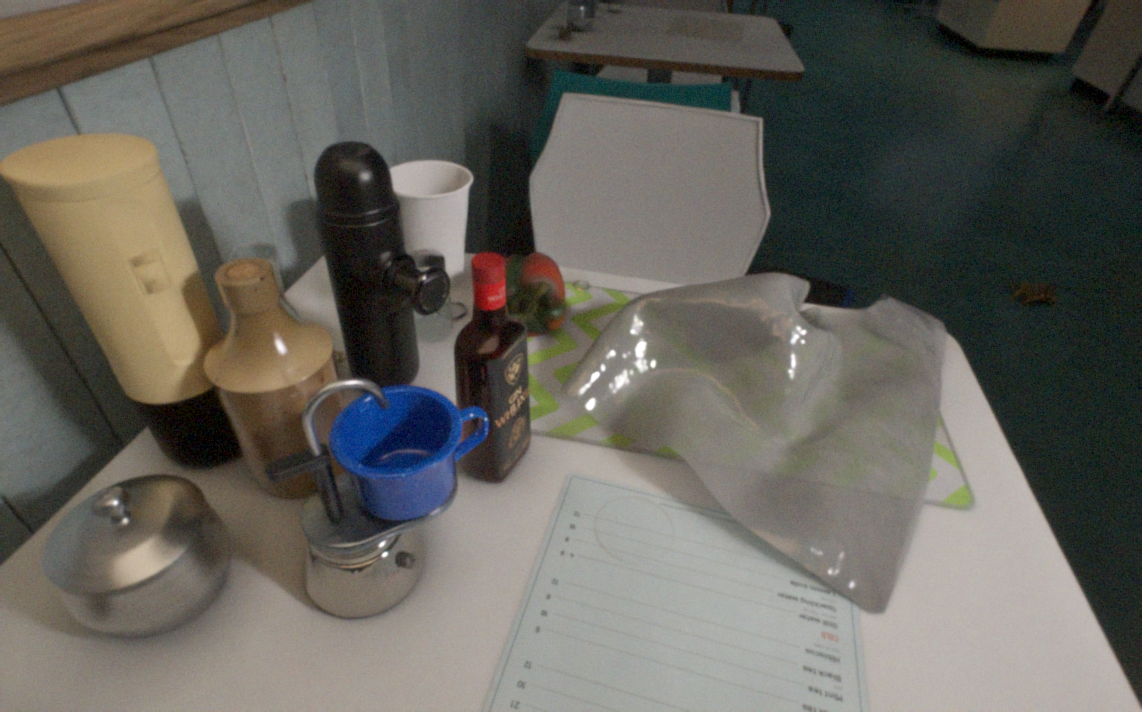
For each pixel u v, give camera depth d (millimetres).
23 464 460
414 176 645
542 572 406
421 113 1132
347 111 863
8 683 337
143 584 323
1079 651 382
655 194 1098
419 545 397
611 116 1048
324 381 400
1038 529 453
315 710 334
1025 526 455
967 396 568
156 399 403
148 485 359
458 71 1300
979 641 383
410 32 1032
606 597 394
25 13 417
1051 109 3993
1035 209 2737
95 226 327
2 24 394
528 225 2299
